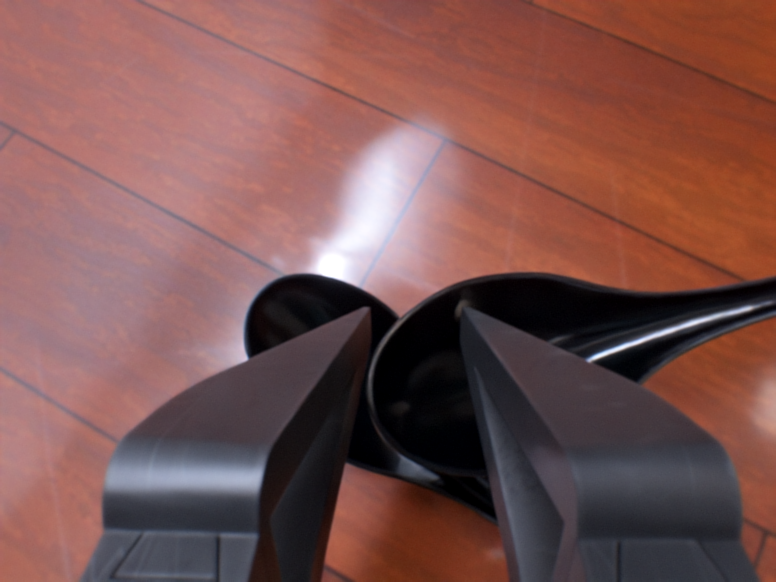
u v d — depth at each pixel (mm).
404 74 237
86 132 232
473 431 142
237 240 217
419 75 236
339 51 241
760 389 197
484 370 119
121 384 202
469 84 235
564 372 97
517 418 94
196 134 230
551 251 213
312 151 227
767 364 199
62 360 205
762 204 217
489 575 182
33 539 187
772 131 226
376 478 191
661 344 156
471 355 133
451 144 227
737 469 189
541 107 231
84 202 223
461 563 183
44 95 237
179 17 248
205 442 74
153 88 237
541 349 109
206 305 210
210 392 89
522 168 223
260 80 237
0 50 245
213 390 90
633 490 69
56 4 251
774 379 198
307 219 219
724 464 70
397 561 183
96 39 245
